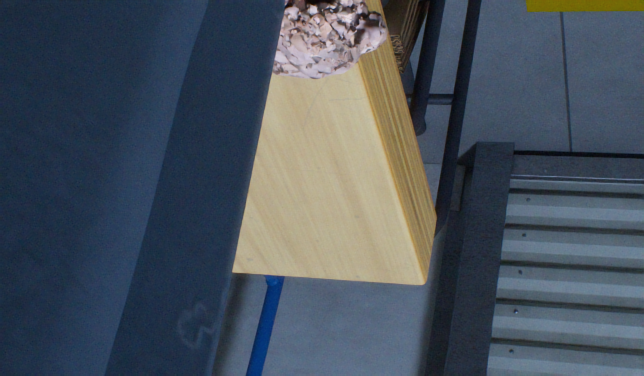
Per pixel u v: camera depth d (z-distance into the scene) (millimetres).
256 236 453
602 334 1717
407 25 981
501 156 1897
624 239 1785
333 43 286
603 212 1827
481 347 1708
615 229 1815
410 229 427
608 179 1839
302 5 280
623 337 1707
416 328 1847
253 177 414
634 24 1602
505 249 1839
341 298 1912
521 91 1785
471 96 1822
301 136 384
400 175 405
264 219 440
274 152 396
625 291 1742
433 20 1190
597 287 1754
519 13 1631
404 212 416
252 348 1759
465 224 1839
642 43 1632
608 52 1664
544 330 1744
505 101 1815
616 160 1854
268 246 459
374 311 1883
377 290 1905
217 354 1908
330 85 355
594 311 1728
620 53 1660
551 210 1853
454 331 1734
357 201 413
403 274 456
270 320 1778
